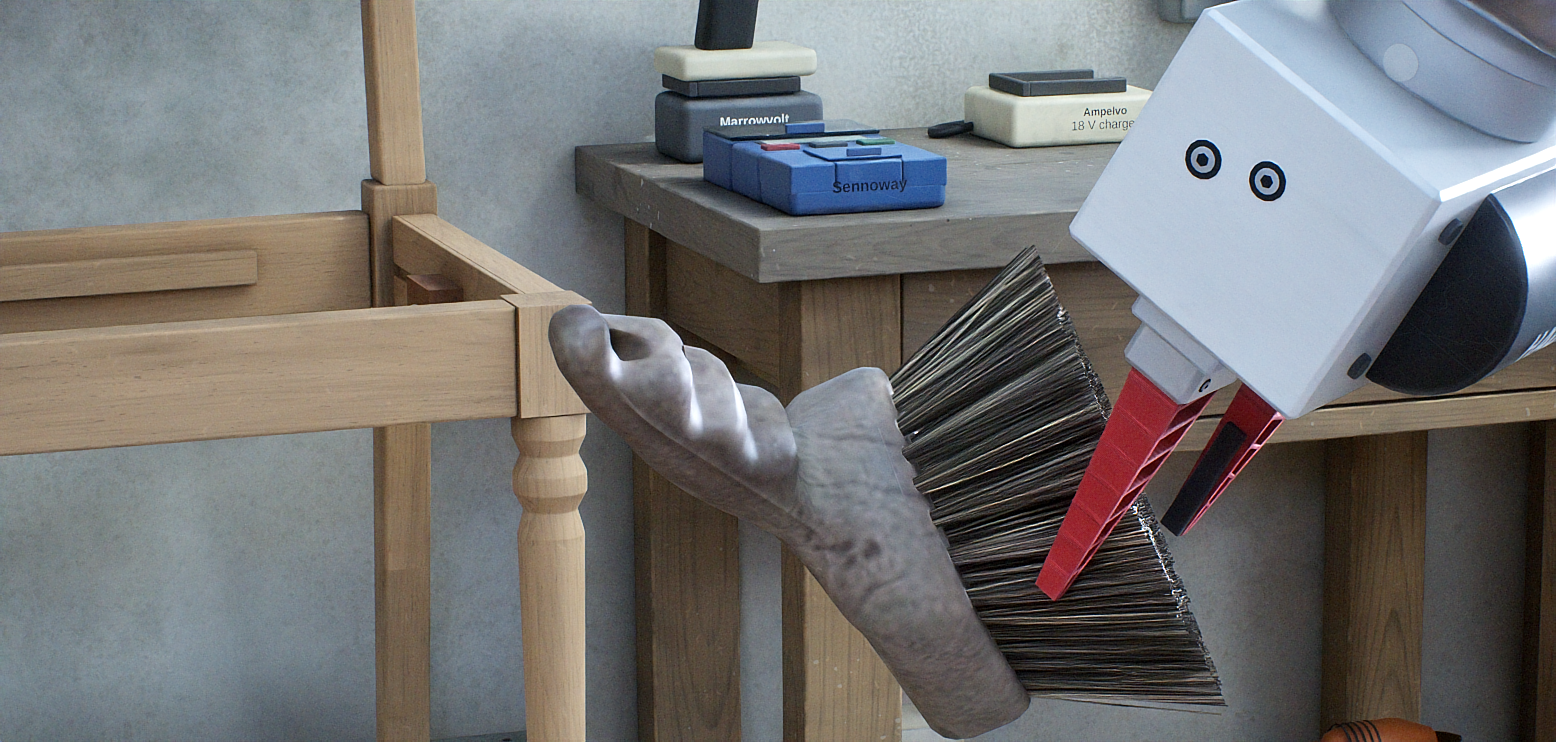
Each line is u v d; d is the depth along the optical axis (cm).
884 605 84.3
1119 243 77.6
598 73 279.0
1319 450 304.8
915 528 84.4
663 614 281.8
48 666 273.4
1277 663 307.2
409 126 248.9
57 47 265.3
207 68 269.2
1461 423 261.5
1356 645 302.1
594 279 281.8
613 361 76.3
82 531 272.4
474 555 282.7
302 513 277.7
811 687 248.4
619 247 282.0
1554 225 77.5
